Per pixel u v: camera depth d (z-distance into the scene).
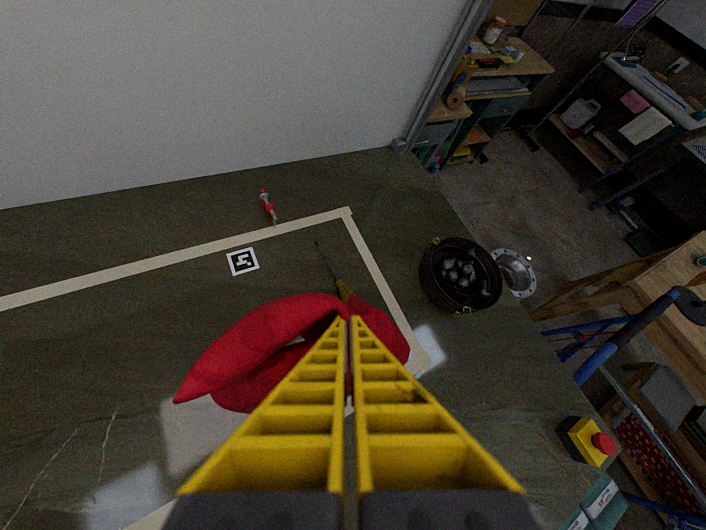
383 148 0.921
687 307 1.079
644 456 1.359
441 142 1.594
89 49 0.399
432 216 0.827
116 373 0.470
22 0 0.336
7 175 0.498
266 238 0.659
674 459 1.046
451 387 0.597
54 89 0.422
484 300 0.679
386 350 0.103
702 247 1.329
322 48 0.546
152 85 0.473
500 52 1.669
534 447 0.580
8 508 0.375
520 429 0.591
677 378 1.625
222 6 0.422
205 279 0.579
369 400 0.082
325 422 0.072
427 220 0.814
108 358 0.477
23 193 0.539
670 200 2.571
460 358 0.634
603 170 2.531
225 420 0.476
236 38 0.467
